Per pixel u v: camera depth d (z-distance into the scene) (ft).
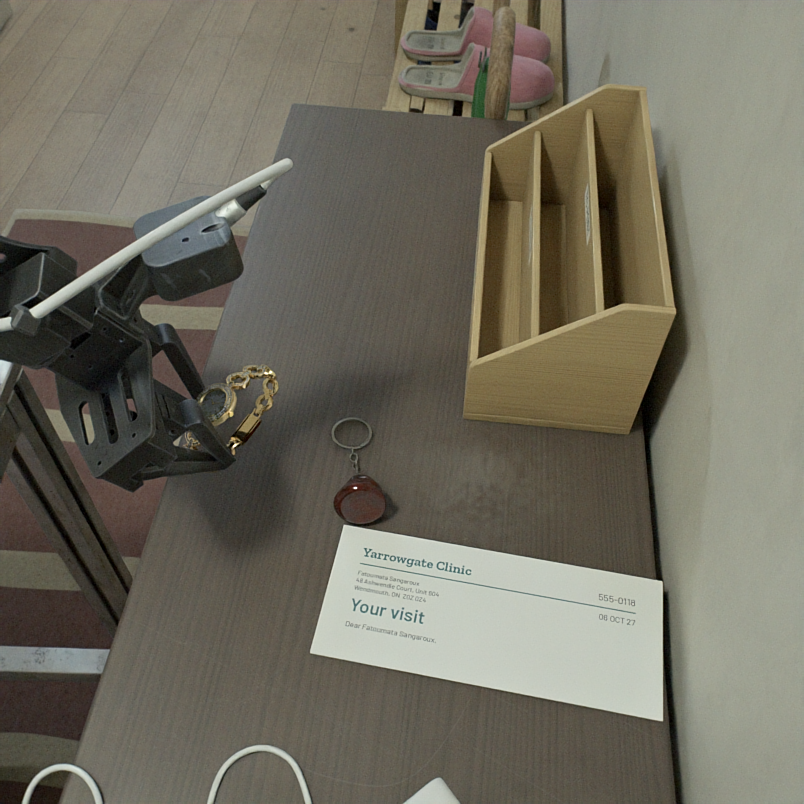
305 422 2.062
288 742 1.594
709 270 1.794
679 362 1.960
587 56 4.150
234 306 2.301
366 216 2.547
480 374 1.938
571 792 1.550
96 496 4.940
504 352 1.879
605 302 2.305
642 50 2.763
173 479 1.952
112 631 3.423
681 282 2.009
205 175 6.851
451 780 1.559
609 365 1.868
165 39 8.140
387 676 1.677
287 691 1.654
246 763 1.569
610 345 1.817
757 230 1.525
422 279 2.383
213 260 1.400
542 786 1.556
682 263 2.017
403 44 4.934
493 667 1.688
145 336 1.513
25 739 4.084
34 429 2.391
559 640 1.726
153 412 1.416
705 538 1.652
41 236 6.316
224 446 1.696
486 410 2.041
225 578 1.800
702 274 1.843
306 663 1.689
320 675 1.675
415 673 1.678
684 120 2.127
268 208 2.560
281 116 7.388
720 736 1.470
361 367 2.175
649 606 1.776
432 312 2.303
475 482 1.965
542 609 1.767
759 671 1.327
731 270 1.650
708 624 1.587
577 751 1.596
